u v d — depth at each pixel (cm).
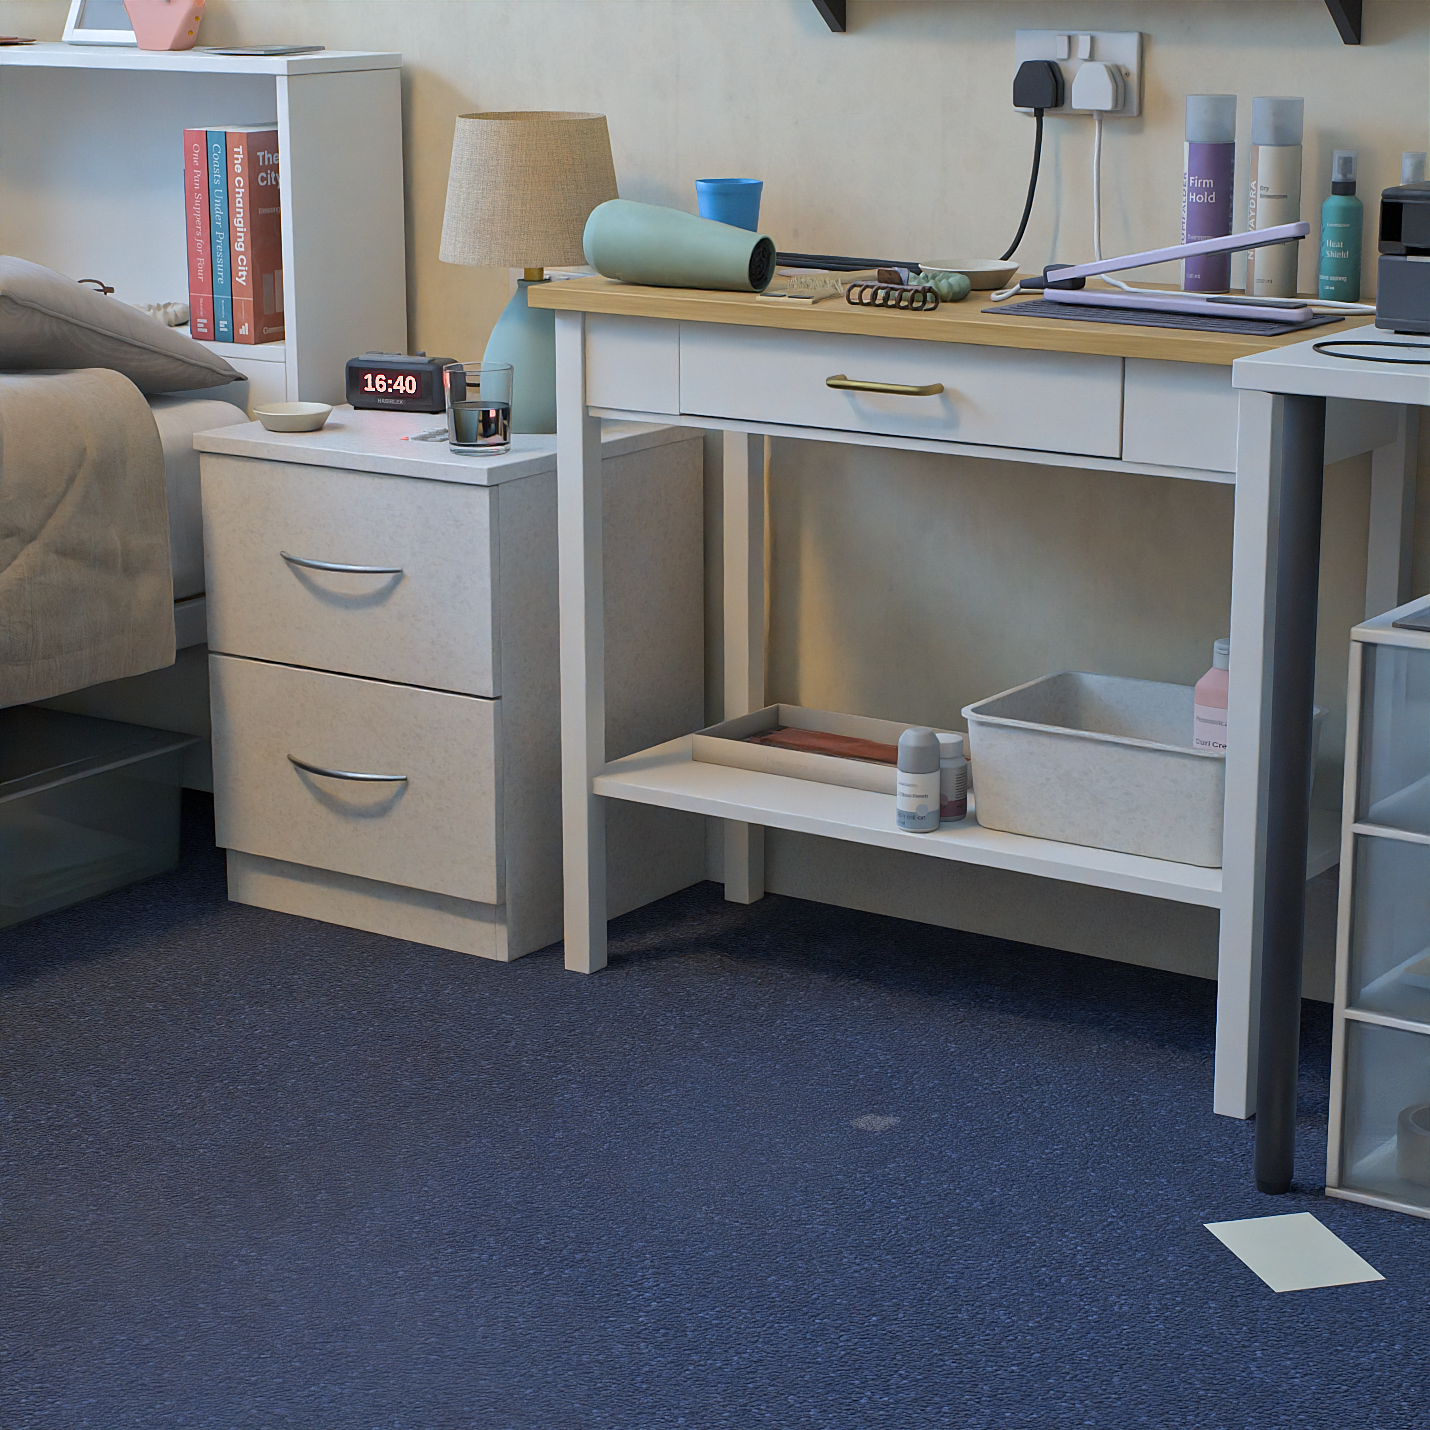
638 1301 272.2
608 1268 278.7
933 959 359.6
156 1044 333.6
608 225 335.7
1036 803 325.9
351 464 354.2
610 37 374.9
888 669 370.6
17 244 432.1
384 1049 332.0
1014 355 310.1
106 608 354.6
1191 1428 249.3
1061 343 304.2
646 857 378.2
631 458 365.2
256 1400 254.4
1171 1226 287.2
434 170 393.3
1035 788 325.5
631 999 346.8
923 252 357.1
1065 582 355.2
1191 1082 322.1
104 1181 298.0
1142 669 352.0
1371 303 321.8
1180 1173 299.1
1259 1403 253.4
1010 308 315.2
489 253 356.0
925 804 328.2
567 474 342.8
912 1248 282.7
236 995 348.4
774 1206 291.8
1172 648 349.4
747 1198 293.7
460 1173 299.6
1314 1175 298.6
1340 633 338.0
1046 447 310.1
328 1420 251.0
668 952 362.3
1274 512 299.0
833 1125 311.1
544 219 354.9
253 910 377.7
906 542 365.8
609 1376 258.4
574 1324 267.8
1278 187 322.7
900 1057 329.3
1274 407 296.0
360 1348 263.5
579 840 351.8
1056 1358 261.3
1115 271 315.1
